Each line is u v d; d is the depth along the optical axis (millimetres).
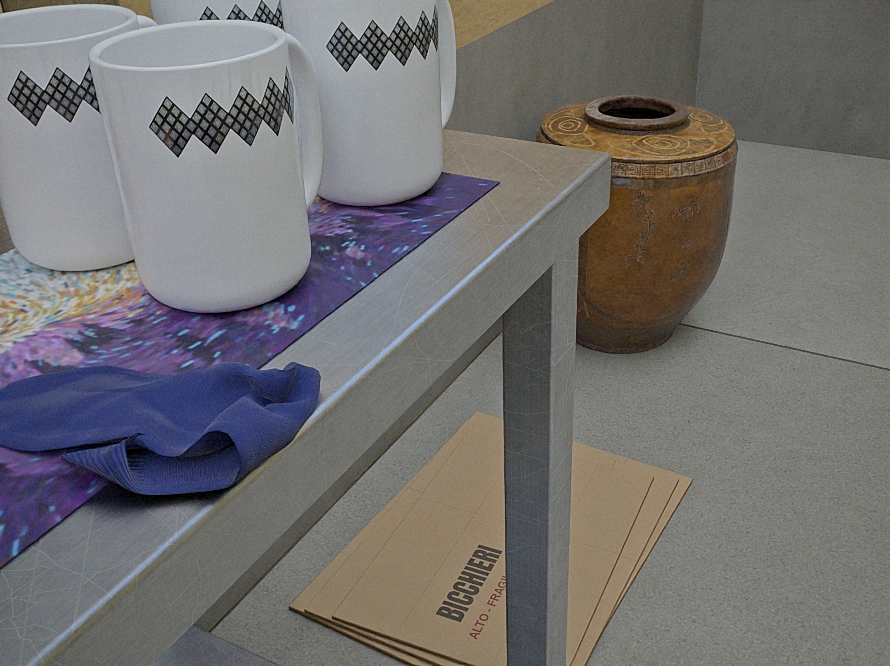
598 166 605
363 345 427
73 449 365
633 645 1351
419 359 448
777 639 1349
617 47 2363
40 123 451
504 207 552
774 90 2945
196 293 440
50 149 457
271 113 418
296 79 499
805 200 2643
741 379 1908
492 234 521
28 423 379
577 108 1947
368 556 1500
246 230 430
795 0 2800
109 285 485
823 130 2928
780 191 2703
